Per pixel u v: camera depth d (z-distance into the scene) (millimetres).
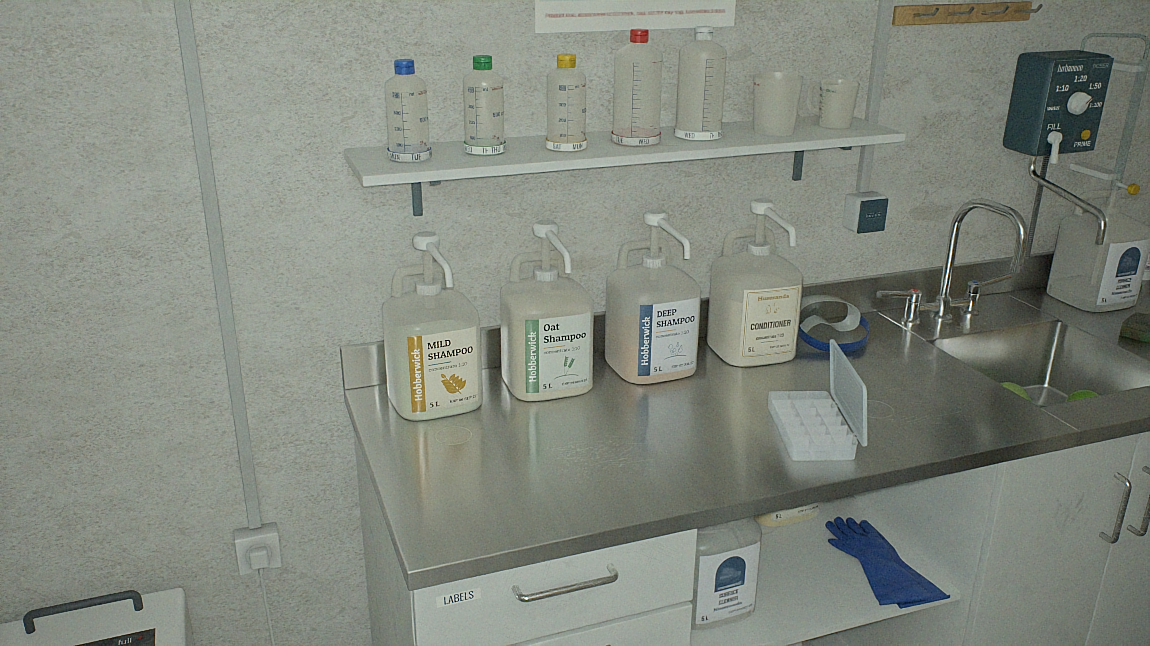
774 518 2212
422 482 1675
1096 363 2280
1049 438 1844
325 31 1744
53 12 1591
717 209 2160
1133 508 2054
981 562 1965
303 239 1865
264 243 1842
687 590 1699
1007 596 2015
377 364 1989
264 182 1802
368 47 1779
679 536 1647
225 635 2118
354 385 1989
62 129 1657
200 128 1714
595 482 1681
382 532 1765
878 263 2373
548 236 1864
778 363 2123
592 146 1868
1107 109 2447
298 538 2094
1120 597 2154
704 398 1970
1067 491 1959
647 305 1950
